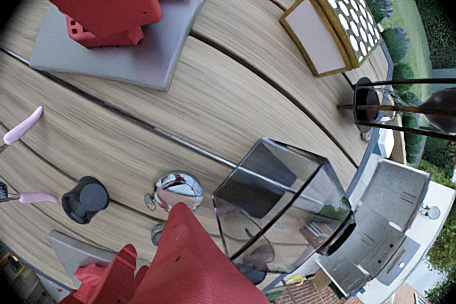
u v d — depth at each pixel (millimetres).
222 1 87
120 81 83
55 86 65
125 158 103
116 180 105
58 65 52
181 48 88
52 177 81
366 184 1647
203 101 109
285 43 111
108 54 66
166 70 82
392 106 78
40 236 81
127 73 75
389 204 1211
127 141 101
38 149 70
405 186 1078
